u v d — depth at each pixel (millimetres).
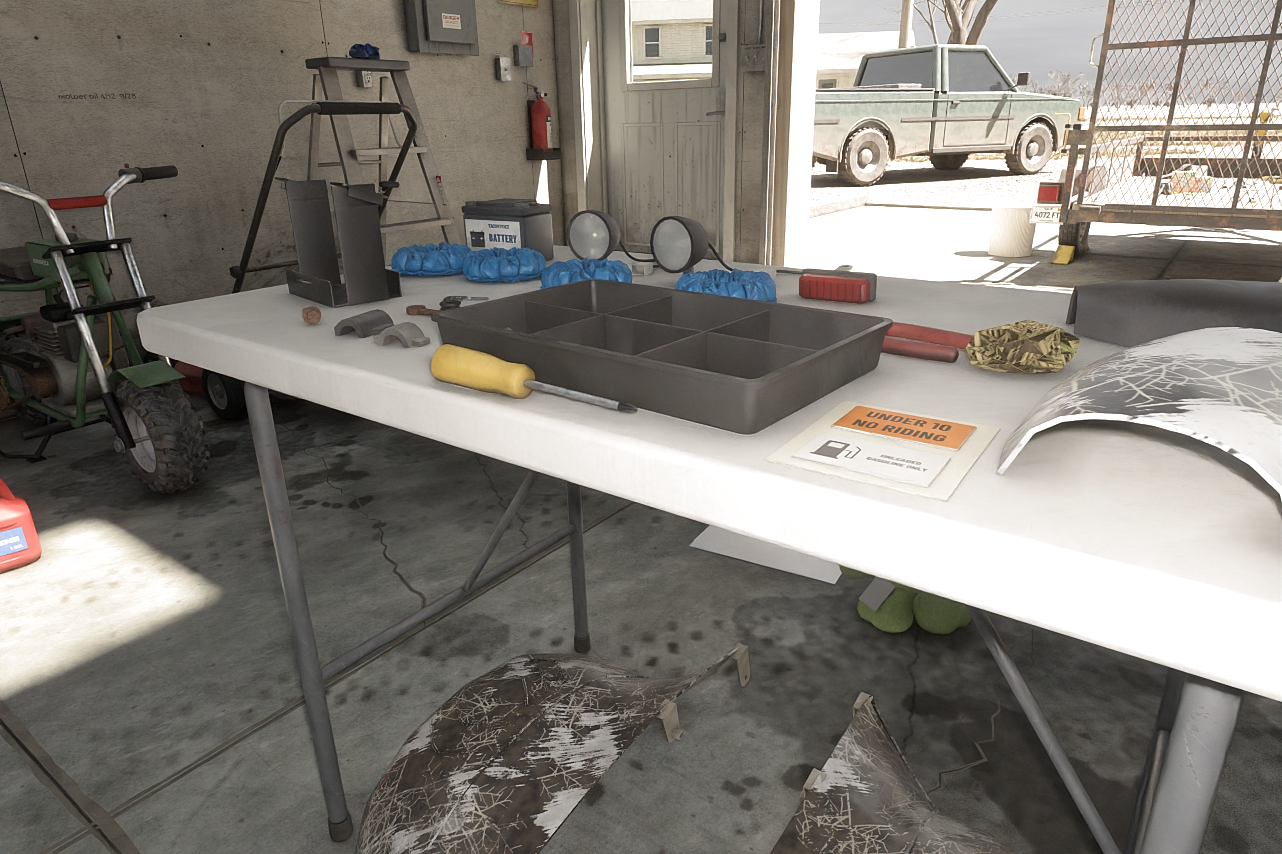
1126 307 700
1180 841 429
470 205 1175
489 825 992
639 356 573
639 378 558
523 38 4367
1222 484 439
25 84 2691
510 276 1030
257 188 3374
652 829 1138
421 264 1080
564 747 1079
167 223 3122
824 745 1284
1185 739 414
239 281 2524
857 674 1446
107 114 2894
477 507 2106
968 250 5927
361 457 2441
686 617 1622
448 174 4142
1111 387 439
